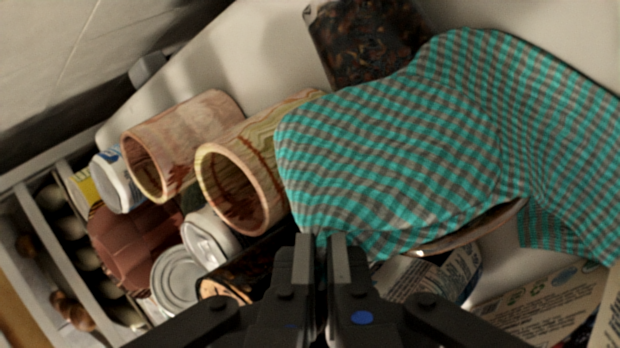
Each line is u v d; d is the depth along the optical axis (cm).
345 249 15.0
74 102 87.5
